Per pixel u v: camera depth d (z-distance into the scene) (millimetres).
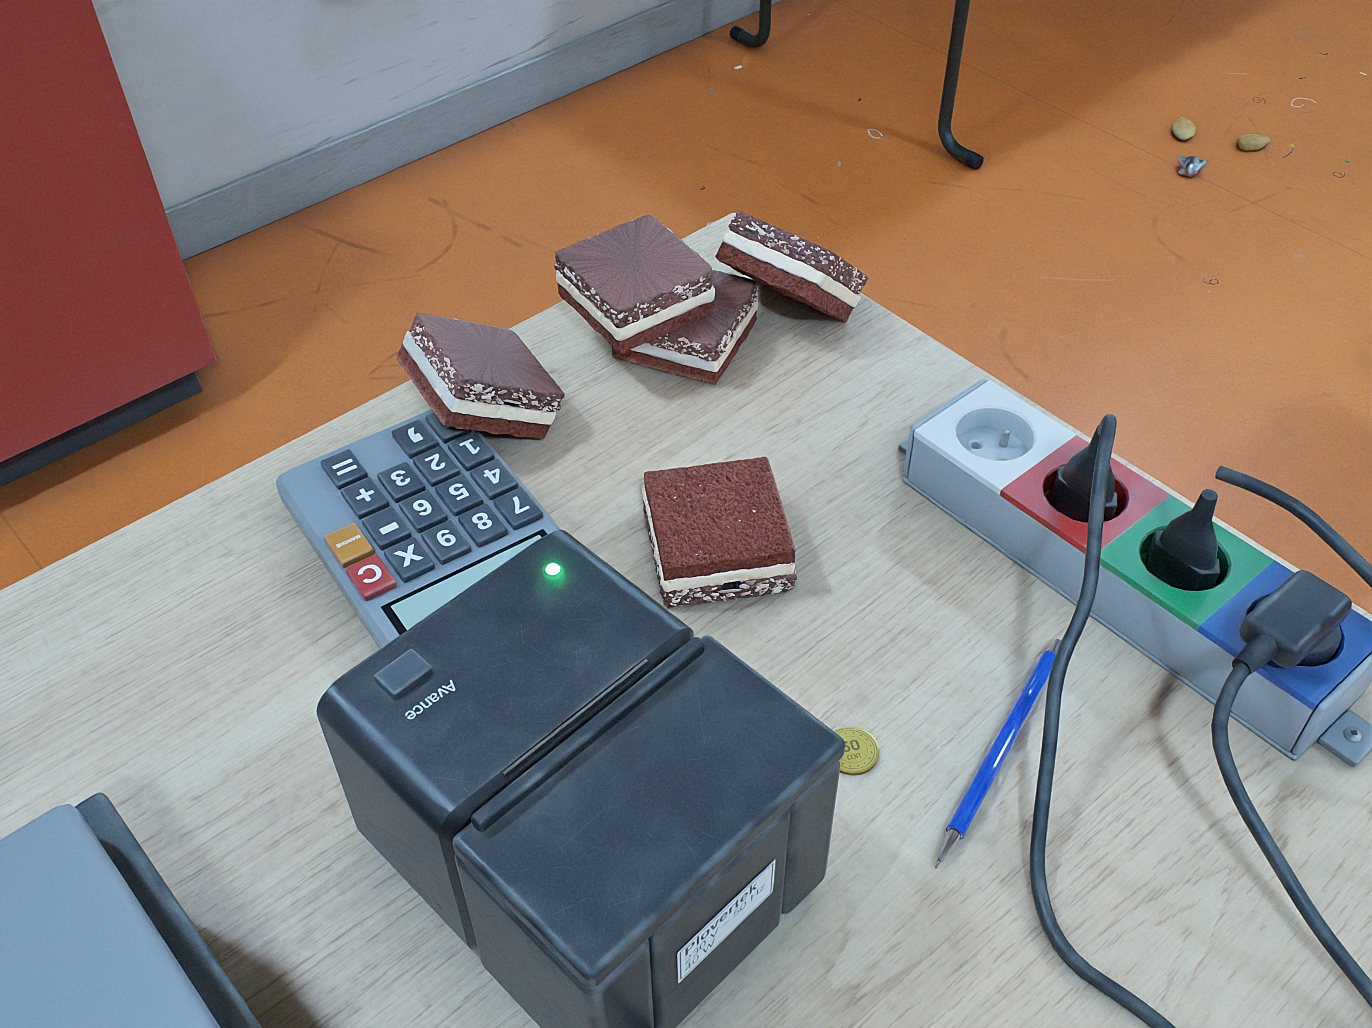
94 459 2024
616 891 443
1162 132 2616
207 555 685
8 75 1615
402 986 530
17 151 1671
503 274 2328
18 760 603
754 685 499
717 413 755
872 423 748
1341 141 2585
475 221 2436
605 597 528
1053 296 2274
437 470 693
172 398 2096
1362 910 550
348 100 2415
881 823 578
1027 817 579
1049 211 2442
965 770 595
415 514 672
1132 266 2328
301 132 2387
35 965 400
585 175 2535
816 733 484
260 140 2343
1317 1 2963
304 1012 524
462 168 2553
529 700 495
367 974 534
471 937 522
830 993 527
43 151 1692
